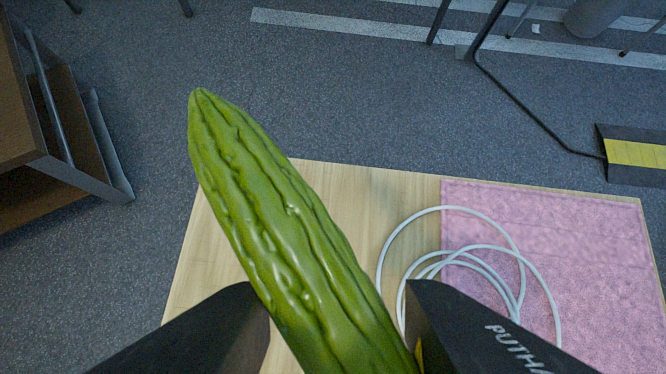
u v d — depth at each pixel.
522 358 0.069
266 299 0.097
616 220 0.432
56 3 1.489
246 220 0.097
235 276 0.389
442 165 1.286
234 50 1.440
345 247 0.102
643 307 0.394
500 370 0.065
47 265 1.088
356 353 0.087
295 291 0.091
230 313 0.090
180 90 1.354
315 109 1.351
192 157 0.115
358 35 1.503
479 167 1.290
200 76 1.383
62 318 1.034
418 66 1.455
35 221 1.138
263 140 0.117
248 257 0.100
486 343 0.075
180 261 0.393
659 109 1.431
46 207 0.995
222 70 1.399
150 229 1.146
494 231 0.419
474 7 1.598
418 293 0.102
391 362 0.089
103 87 1.343
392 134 1.326
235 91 1.365
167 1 1.524
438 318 0.086
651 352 0.376
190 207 1.180
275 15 1.522
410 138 1.323
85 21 1.460
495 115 1.381
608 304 0.393
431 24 1.547
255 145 0.109
